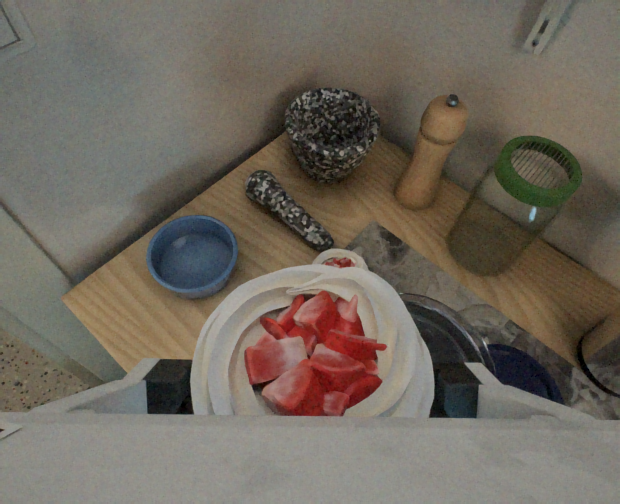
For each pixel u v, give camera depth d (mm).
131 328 467
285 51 580
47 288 493
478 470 61
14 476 58
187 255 509
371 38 564
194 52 465
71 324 565
